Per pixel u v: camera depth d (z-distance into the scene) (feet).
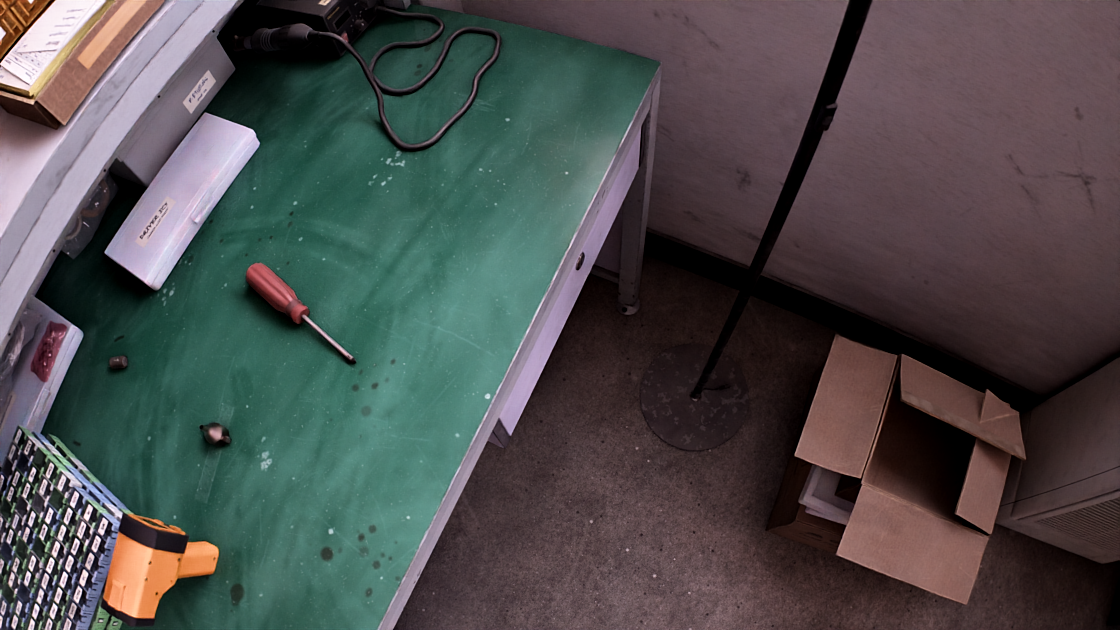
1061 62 1.899
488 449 4.850
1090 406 3.196
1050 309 3.250
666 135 3.921
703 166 4.022
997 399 3.048
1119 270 2.567
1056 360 3.617
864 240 3.825
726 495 4.527
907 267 3.809
